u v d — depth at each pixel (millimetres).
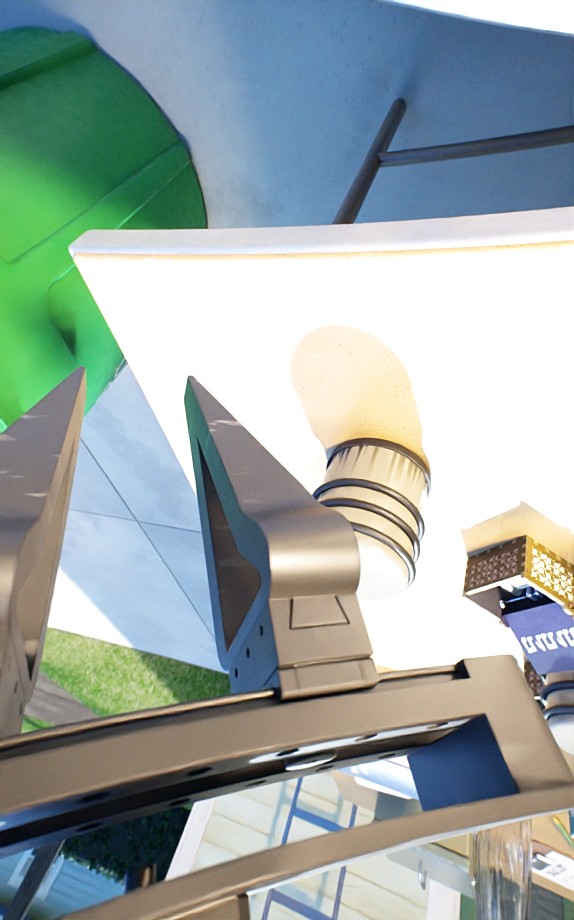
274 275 317
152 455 1898
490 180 920
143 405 1694
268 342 356
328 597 105
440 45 824
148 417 1734
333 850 71
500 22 294
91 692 5476
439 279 286
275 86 925
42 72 868
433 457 386
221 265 324
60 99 857
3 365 670
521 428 342
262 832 2996
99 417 1826
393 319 312
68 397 129
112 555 2718
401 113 848
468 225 280
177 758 82
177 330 376
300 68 897
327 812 2993
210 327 363
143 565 2689
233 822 3041
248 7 869
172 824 10685
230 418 138
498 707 103
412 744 118
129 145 918
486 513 413
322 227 313
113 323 392
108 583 3045
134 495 2167
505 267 271
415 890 2742
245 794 3124
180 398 431
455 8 295
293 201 1049
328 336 336
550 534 408
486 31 800
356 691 99
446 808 82
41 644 122
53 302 753
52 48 888
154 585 2847
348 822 2949
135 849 10512
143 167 933
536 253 263
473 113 865
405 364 333
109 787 79
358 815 2957
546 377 310
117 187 875
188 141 1037
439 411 352
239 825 3027
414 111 886
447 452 378
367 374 349
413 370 334
